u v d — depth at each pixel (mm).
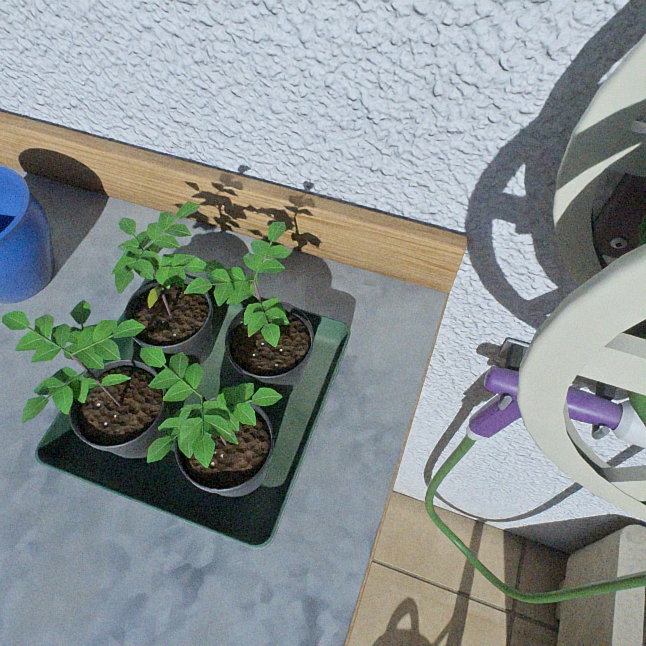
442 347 677
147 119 522
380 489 445
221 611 400
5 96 568
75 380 348
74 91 525
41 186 618
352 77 408
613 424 557
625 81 266
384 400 485
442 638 1115
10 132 572
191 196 555
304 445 457
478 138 413
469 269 540
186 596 405
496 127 400
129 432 406
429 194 478
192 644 389
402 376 497
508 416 618
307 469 454
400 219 499
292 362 434
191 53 439
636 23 314
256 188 519
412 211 502
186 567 415
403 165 459
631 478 313
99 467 450
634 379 231
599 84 349
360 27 373
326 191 519
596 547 970
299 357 437
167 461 453
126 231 410
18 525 431
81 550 421
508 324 591
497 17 338
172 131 524
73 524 431
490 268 528
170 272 397
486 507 1139
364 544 424
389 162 462
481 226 487
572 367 239
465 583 1167
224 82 452
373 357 507
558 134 387
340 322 485
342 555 420
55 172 605
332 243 538
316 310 533
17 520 433
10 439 467
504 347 617
